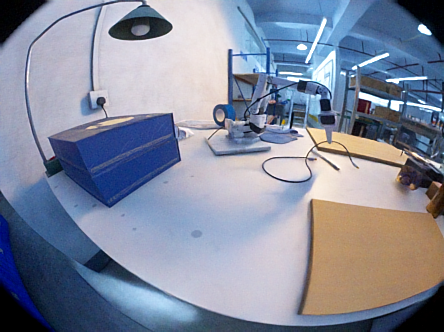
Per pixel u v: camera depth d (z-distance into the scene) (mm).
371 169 326
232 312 78
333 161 377
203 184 282
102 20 241
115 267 610
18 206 209
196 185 279
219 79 1468
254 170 332
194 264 133
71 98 370
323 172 319
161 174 316
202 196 249
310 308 64
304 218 193
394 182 252
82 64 334
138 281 556
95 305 298
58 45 175
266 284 107
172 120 323
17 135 200
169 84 864
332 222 165
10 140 174
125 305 376
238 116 2377
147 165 281
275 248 151
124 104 628
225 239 167
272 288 101
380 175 291
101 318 224
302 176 305
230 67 1550
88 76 391
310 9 1208
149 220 192
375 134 1414
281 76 7411
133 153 246
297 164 360
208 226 188
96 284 447
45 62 178
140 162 262
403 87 2950
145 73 660
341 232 146
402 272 50
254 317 71
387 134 2509
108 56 418
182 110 1080
